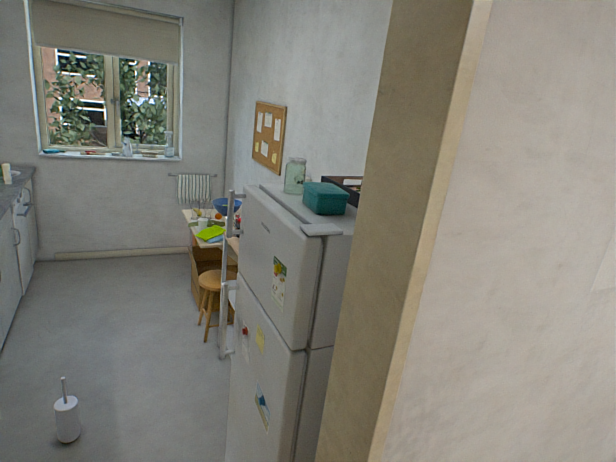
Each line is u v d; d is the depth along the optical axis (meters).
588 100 0.554
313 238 0.988
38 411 2.099
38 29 3.142
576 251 0.683
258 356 1.342
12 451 1.863
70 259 3.781
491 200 0.538
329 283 1.058
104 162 3.630
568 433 0.975
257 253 1.307
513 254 0.604
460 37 0.415
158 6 3.386
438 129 0.449
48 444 1.924
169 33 3.553
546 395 0.838
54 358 2.494
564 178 0.593
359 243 0.605
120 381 2.383
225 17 3.642
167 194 3.980
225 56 3.761
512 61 0.467
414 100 0.483
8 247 2.599
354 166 1.931
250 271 1.383
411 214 0.496
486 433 0.777
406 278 0.510
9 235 2.637
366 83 1.813
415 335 0.569
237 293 1.546
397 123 0.513
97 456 1.899
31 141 3.330
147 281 3.576
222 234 2.752
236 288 1.512
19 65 3.118
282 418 1.169
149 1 3.345
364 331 0.602
